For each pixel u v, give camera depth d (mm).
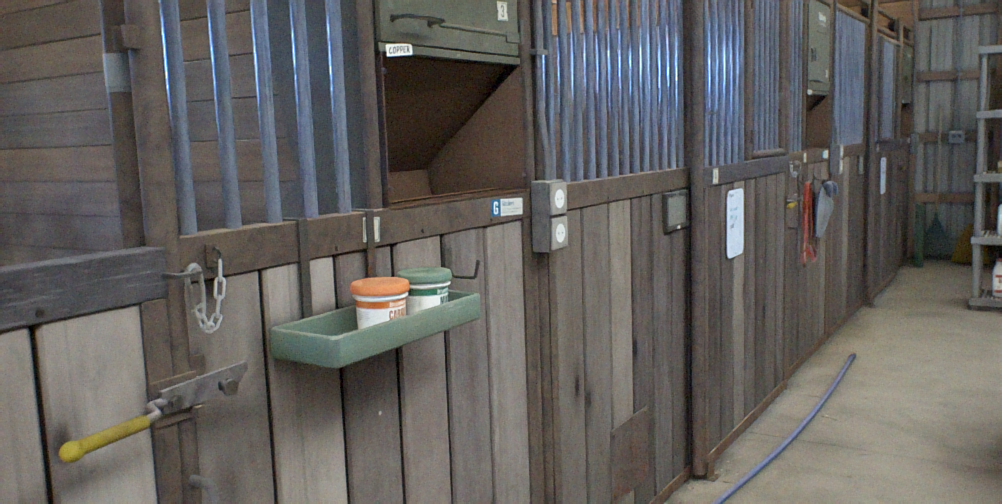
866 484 3275
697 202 3205
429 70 1976
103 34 1257
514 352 2237
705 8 3196
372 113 1735
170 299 1272
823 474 3383
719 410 3503
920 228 8077
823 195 4907
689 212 3273
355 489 1733
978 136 6048
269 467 1534
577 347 2538
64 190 3496
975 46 8274
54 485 1140
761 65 3842
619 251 2760
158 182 1248
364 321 1592
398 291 1582
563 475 2495
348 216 1673
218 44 1414
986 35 8213
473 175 2270
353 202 1829
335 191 1853
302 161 1594
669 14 3080
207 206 3021
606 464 2740
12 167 3687
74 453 1077
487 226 2103
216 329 1351
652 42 2954
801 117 4784
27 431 1103
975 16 8242
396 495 1845
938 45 8444
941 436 3745
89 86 3308
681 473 3316
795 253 4717
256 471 1509
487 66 2149
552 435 2428
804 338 4968
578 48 2479
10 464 1087
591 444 2642
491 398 2157
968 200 8442
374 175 1750
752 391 3895
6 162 3708
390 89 1918
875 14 6172
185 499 1311
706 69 3225
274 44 1896
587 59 2552
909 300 6622
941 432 3793
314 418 1624
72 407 1152
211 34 1413
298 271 1573
